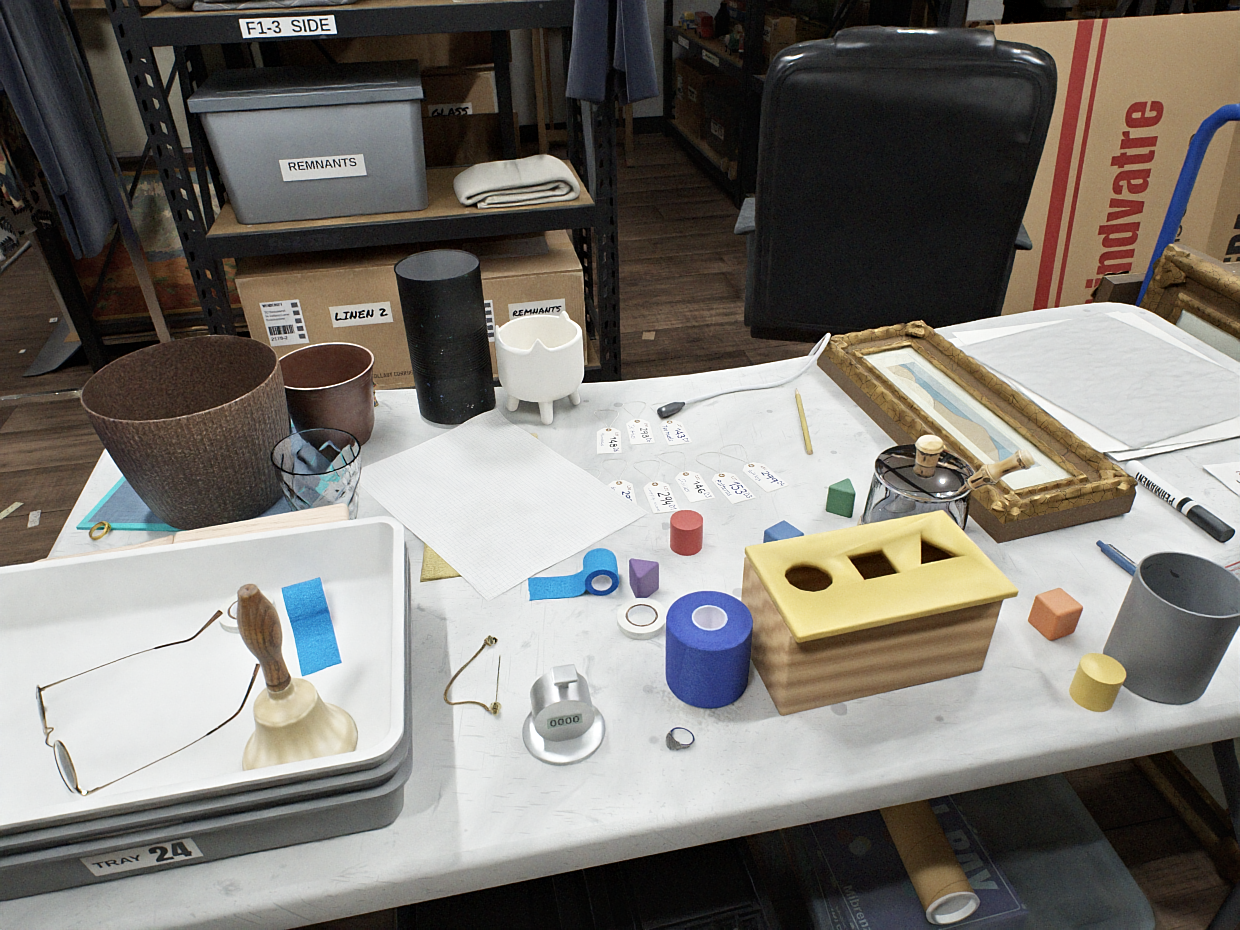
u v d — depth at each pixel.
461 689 0.756
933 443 0.830
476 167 2.414
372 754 0.581
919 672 0.739
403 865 0.623
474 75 3.206
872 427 1.097
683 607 0.731
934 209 1.689
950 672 0.751
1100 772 1.538
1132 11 2.417
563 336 1.139
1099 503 0.913
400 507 0.975
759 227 1.793
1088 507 0.912
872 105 1.569
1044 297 2.573
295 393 0.996
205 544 0.769
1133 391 1.140
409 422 1.129
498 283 2.398
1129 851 1.415
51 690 0.707
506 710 0.736
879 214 1.721
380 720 0.675
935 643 0.723
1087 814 1.471
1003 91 1.506
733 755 0.694
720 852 0.968
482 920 0.910
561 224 2.307
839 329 1.891
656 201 4.257
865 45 1.511
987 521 0.914
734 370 1.229
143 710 0.688
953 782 0.694
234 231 2.183
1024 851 1.418
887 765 0.684
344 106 2.099
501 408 1.154
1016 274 2.524
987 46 1.476
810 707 0.728
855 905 1.190
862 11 4.537
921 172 1.641
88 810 0.551
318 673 0.716
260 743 0.622
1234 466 1.007
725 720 0.723
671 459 1.046
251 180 2.156
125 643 0.749
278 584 0.797
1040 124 1.538
